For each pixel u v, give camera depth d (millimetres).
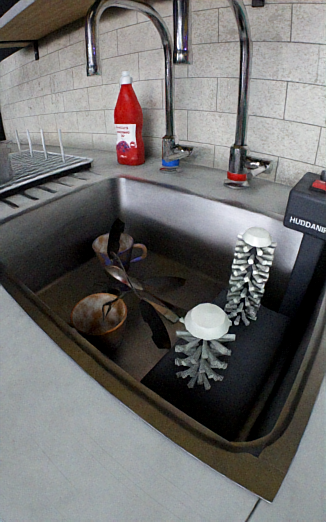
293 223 307
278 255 390
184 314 374
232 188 470
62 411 148
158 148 661
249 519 94
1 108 1125
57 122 879
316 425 133
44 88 834
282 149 469
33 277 458
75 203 481
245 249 283
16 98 989
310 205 282
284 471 111
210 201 426
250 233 285
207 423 250
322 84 361
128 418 146
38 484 108
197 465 121
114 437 136
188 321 241
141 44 530
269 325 361
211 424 249
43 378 168
